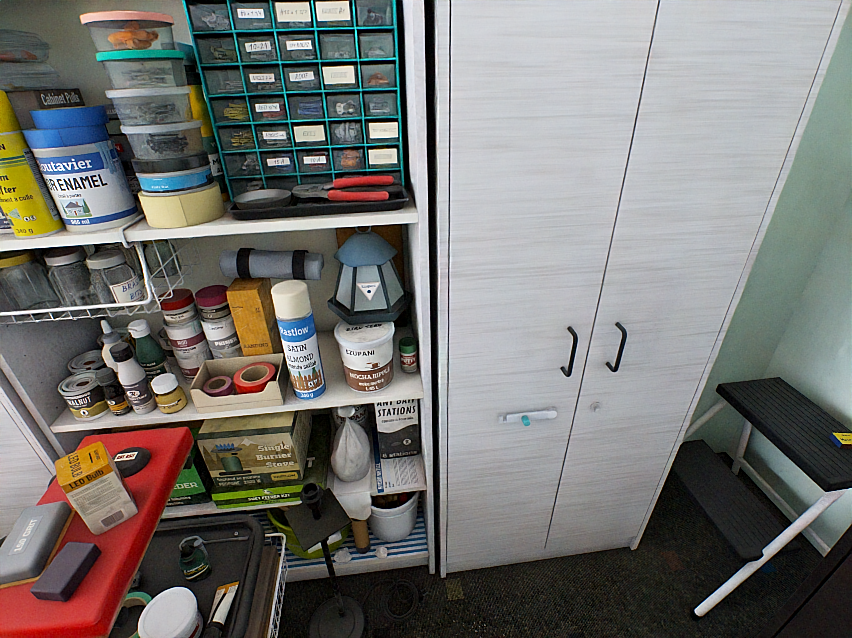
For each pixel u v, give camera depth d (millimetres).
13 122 572
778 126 659
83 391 789
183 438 789
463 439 931
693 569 1210
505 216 682
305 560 1161
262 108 691
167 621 690
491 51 561
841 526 1166
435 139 636
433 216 731
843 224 1105
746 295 1214
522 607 1139
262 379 842
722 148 666
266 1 667
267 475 951
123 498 620
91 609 525
